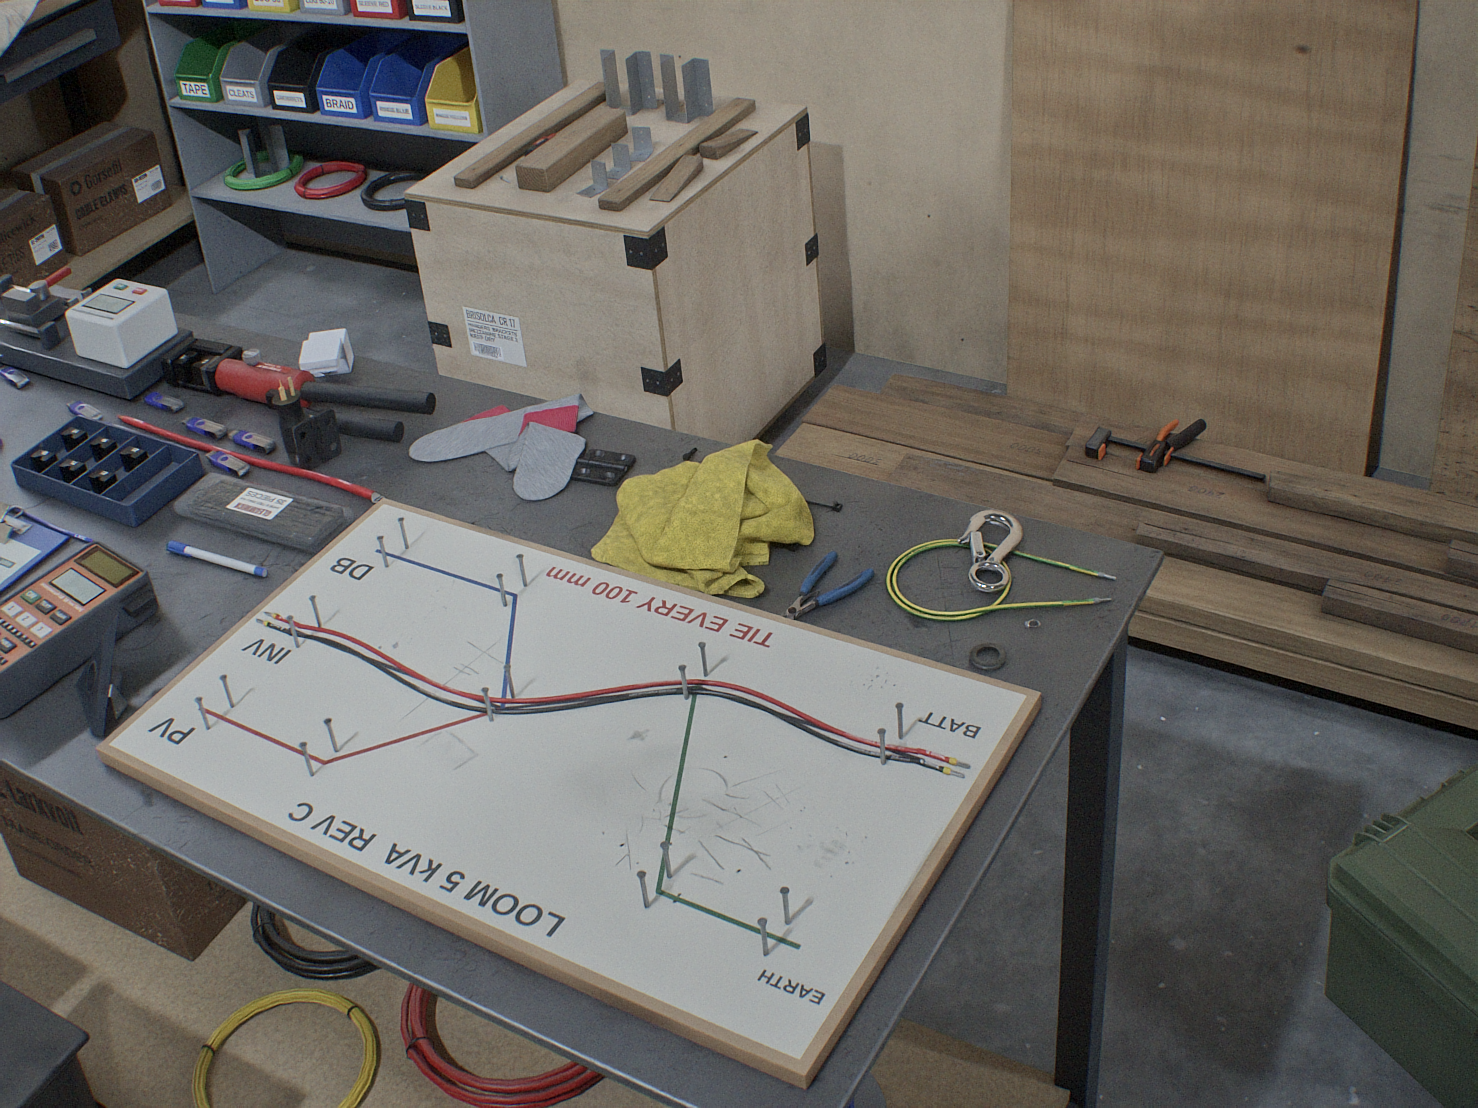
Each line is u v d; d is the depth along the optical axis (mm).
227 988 2261
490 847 1367
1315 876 2451
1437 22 2789
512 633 1598
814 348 3679
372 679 1562
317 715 1527
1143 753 2714
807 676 1501
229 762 1485
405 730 1498
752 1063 1178
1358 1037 2202
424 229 3305
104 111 4955
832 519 1724
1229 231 3158
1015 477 3102
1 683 1579
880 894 1281
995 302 3611
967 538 1645
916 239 3639
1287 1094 2145
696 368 3253
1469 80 2809
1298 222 3073
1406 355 3144
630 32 3762
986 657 1521
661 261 3061
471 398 2009
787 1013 1196
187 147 4340
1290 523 2895
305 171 4385
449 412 1988
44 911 2413
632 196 3104
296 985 2256
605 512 1779
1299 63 2940
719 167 3204
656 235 3028
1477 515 2788
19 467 1942
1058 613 1561
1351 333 3107
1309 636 2645
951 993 2362
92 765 1526
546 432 1882
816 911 1274
